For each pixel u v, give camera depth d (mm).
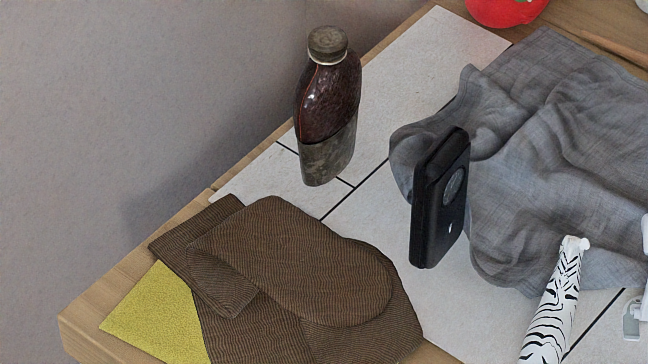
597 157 1178
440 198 1041
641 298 1073
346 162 1169
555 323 982
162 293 1091
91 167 1637
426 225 1058
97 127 1610
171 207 1810
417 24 1290
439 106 1220
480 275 1078
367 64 1256
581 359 1046
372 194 1155
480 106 1185
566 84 1211
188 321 1074
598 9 1307
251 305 1078
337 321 1059
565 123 1178
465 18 1300
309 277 1087
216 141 1820
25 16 1431
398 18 1733
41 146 1547
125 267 1111
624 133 1196
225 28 1717
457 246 1118
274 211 1122
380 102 1224
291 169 1173
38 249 1631
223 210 1140
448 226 1082
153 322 1073
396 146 1138
